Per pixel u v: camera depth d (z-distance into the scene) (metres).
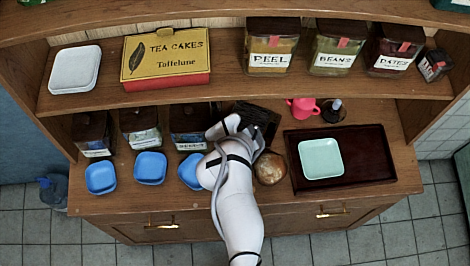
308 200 1.153
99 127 0.959
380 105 1.310
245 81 0.866
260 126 1.186
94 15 0.537
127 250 1.761
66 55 0.796
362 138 1.245
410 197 2.095
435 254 2.005
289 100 1.258
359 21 0.779
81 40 0.838
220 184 0.688
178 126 0.996
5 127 1.175
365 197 1.189
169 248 1.802
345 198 1.174
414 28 0.802
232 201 0.618
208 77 0.822
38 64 0.759
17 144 1.328
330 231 1.857
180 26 0.879
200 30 0.832
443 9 0.655
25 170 1.602
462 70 0.905
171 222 1.289
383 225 2.015
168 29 0.796
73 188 1.045
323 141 1.206
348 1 0.622
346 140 1.233
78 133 0.943
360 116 1.280
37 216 1.721
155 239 1.624
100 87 0.806
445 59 0.892
